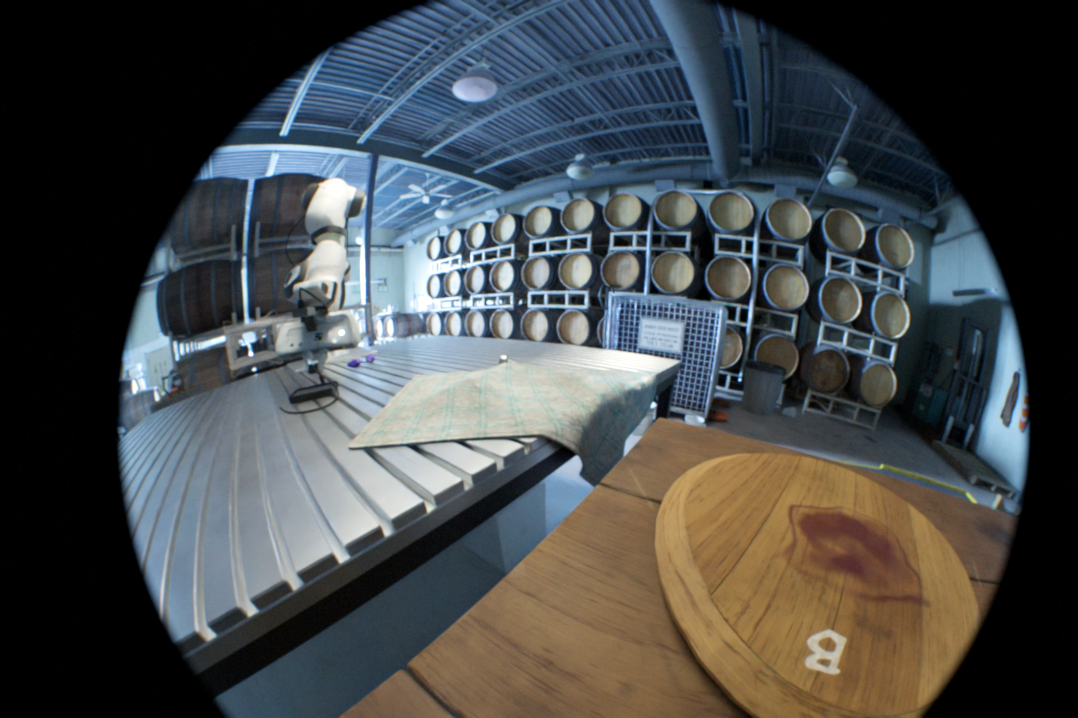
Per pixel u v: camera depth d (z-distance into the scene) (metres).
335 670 0.386
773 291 2.793
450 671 0.092
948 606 0.055
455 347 0.997
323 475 0.215
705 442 0.319
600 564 0.159
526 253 5.142
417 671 0.088
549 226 3.894
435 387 0.478
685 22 0.731
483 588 0.715
